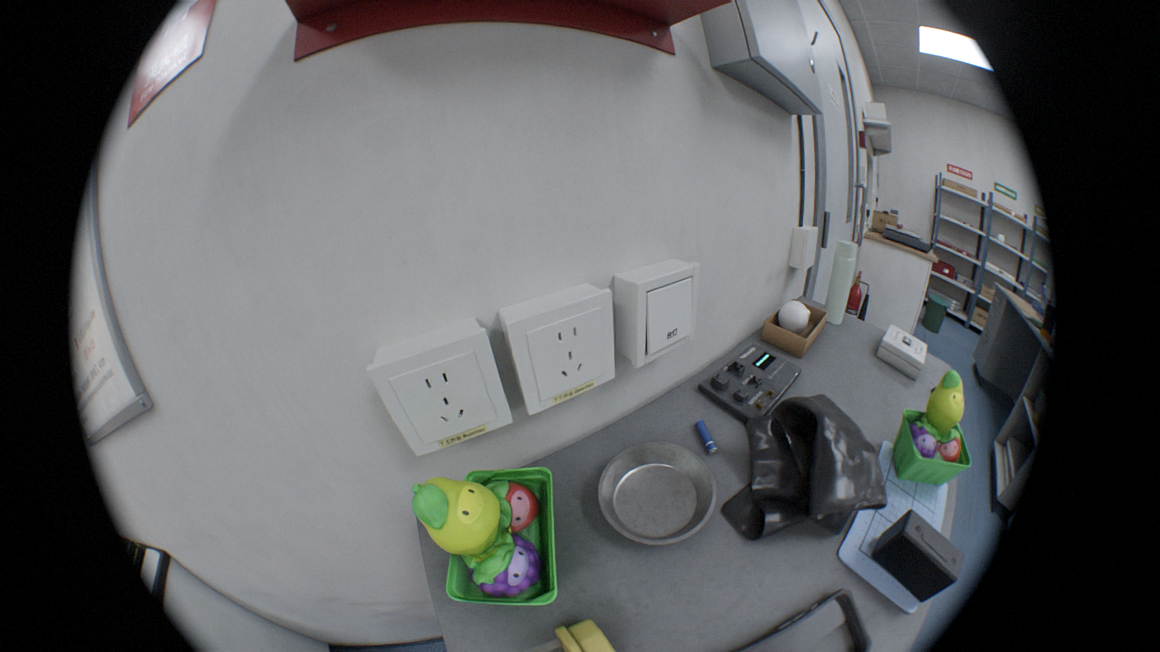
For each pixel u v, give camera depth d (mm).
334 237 141
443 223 174
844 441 142
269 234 114
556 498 231
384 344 181
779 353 361
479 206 181
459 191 171
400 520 239
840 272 356
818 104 249
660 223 259
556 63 161
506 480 204
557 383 220
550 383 217
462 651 97
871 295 1037
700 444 259
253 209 101
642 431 292
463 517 133
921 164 1149
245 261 108
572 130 189
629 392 326
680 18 158
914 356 202
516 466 285
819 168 419
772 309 474
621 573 157
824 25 336
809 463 166
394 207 155
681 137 235
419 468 229
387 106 126
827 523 117
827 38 361
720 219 302
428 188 161
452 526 128
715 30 182
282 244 122
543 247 214
